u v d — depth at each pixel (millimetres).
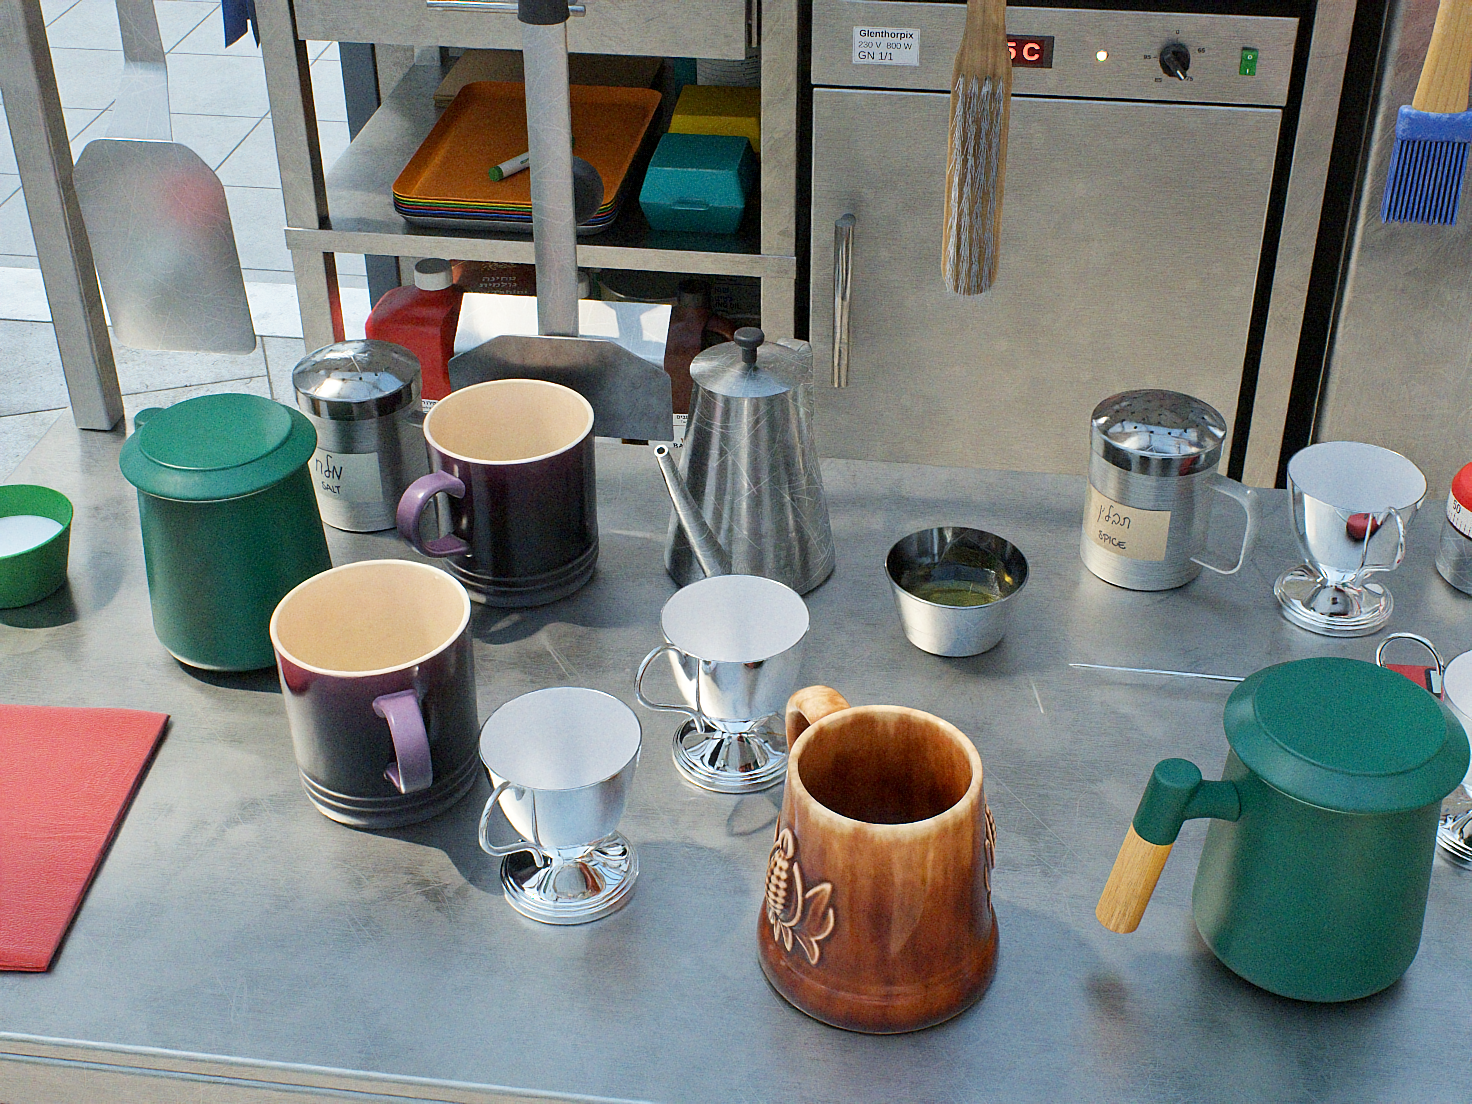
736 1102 780
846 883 778
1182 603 1059
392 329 2425
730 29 2085
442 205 2276
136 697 996
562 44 993
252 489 945
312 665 935
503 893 875
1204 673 991
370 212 2348
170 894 879
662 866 892
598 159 2403
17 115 1103
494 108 2543
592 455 1042
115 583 1080
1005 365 2277
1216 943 827
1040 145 2124
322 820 919
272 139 3834
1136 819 799
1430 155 962
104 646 1032
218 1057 801
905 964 794
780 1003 823
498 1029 812
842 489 1156
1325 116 2068
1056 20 2047
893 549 1034
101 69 4156
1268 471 2311
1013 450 2338
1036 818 917
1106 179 2135
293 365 3075
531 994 828
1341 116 2259
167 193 1061
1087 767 947
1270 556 1096
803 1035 809
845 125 2143
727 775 932
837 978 802
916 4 2058
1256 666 1013
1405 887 787
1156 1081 788
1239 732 785
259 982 834
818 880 786
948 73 2094
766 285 2268
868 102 2125
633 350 1076
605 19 2098
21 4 1068
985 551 1049
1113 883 814
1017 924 861
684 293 2381
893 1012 801
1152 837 794
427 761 853
